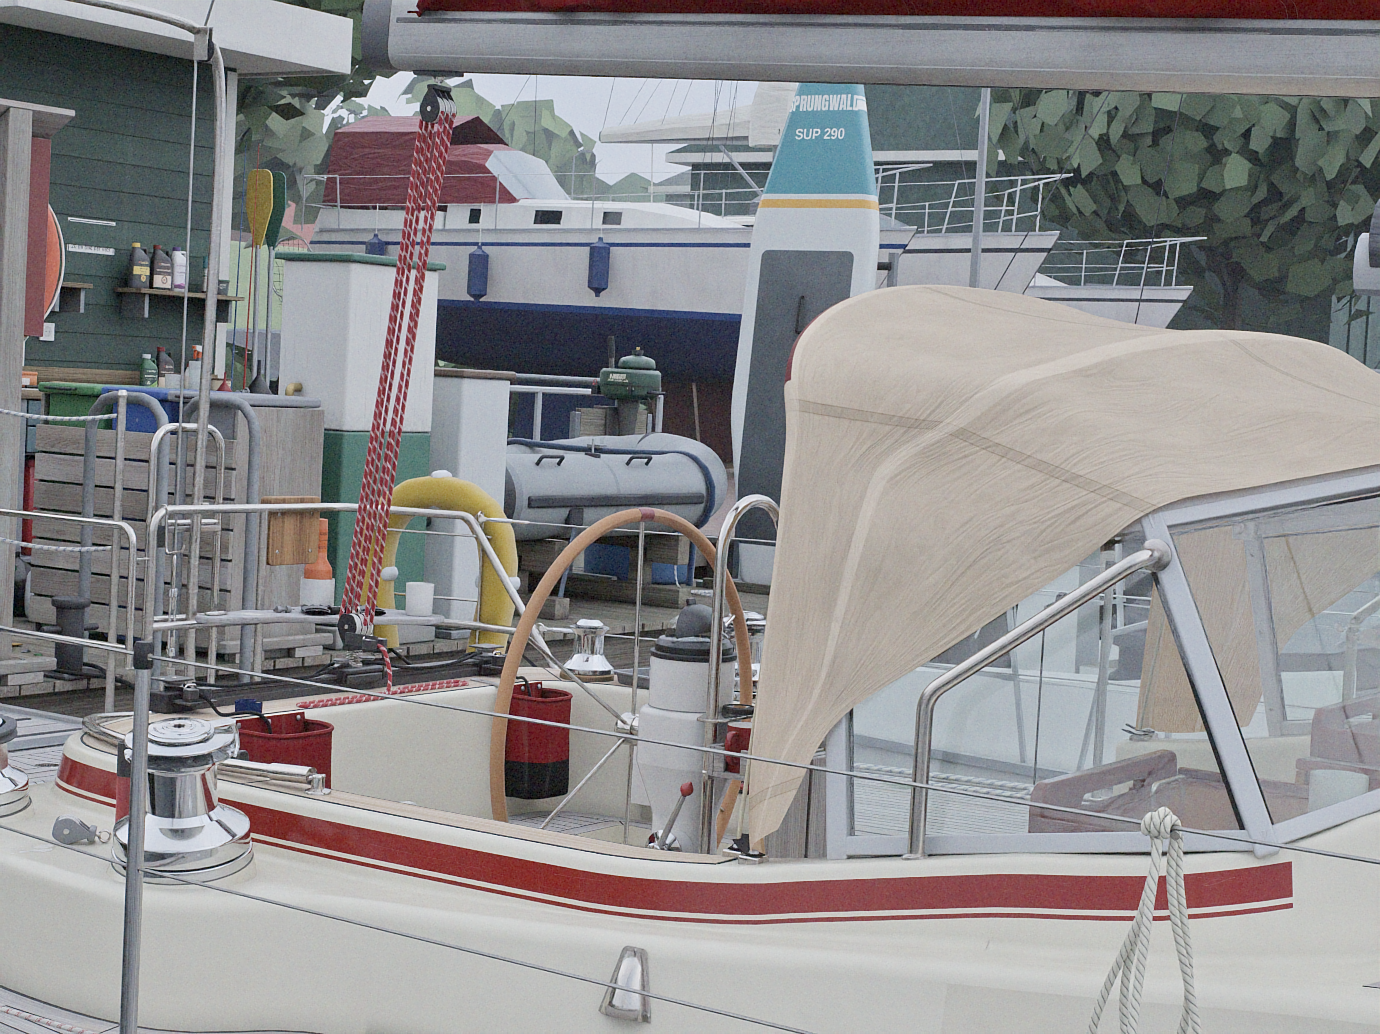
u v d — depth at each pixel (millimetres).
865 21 4478
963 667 3339
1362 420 3494
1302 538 4985
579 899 3611
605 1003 3422
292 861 3923
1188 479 3364
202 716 4793
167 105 11816
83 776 4299
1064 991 3100
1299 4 3982
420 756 5267
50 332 11283
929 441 3503
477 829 3774
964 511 3454
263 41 11472
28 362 11205
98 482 8362
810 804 4653
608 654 9957
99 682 7503
